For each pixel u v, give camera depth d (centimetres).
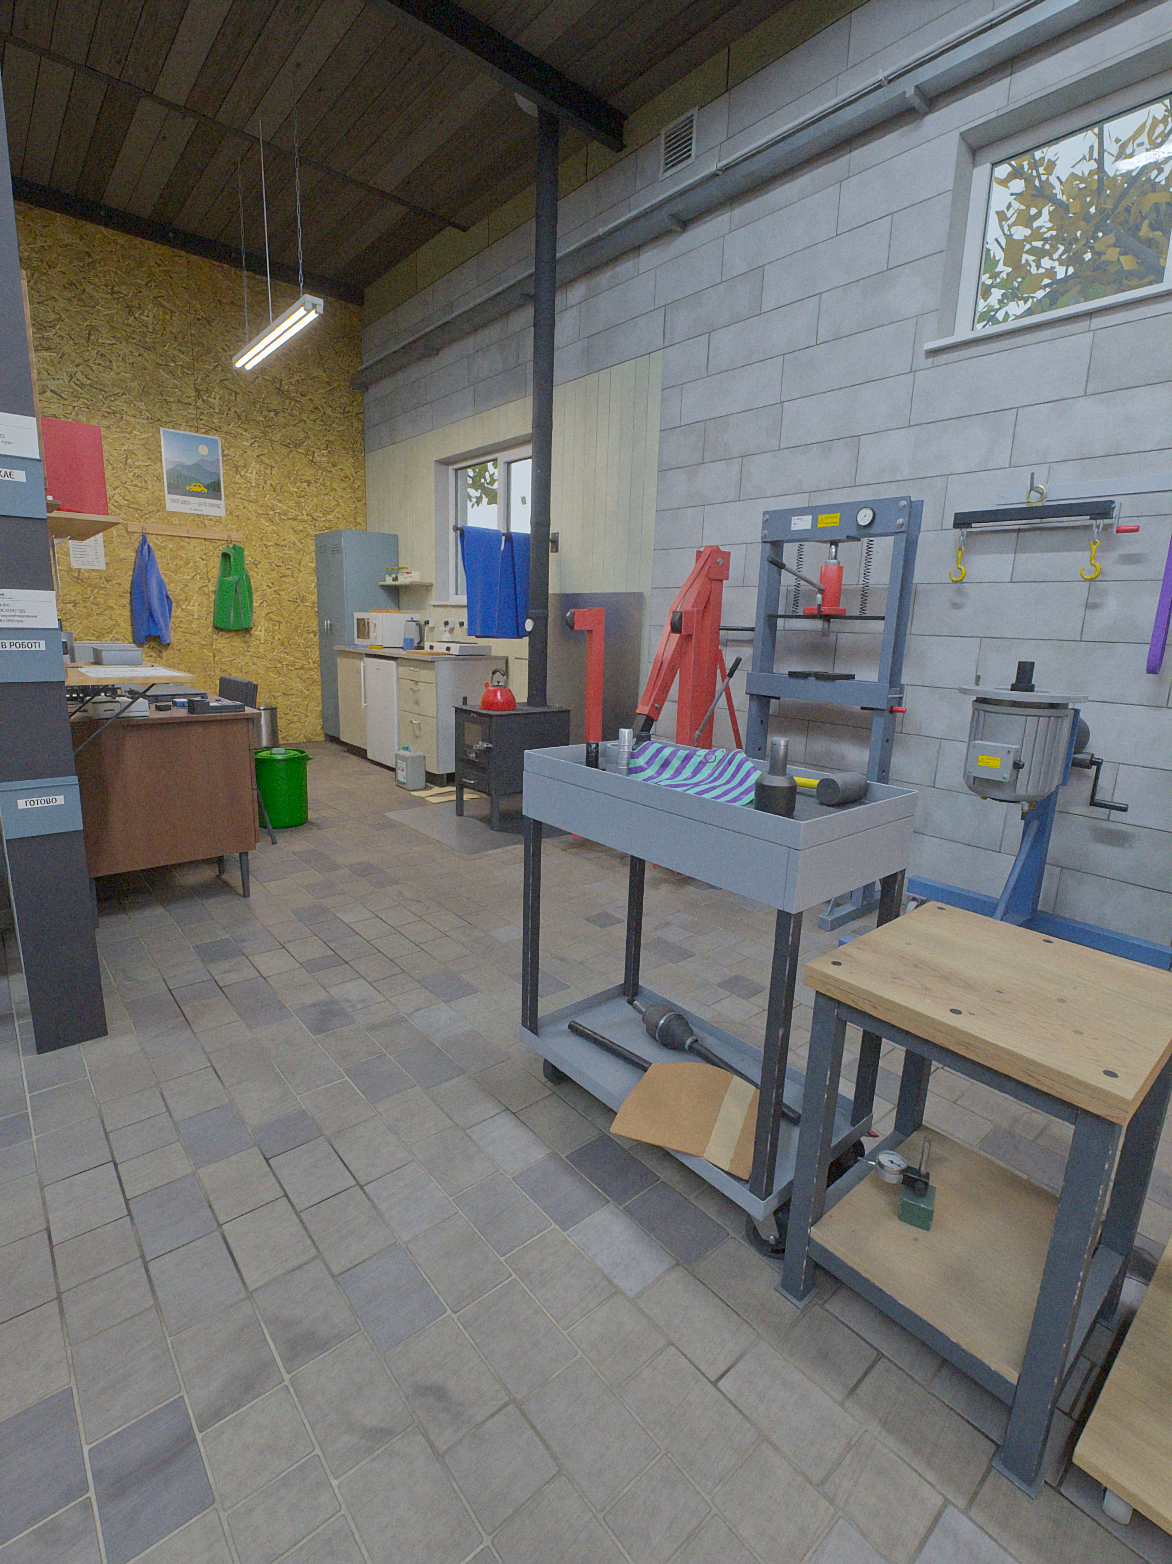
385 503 614.9
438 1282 123.8
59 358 487.3
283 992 217.9
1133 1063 86.8
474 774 399.1
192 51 331.3
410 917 275.8
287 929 261.6
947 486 273.0
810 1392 107.6
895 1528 90.8
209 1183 143.6
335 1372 108.1
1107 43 220.7
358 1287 122.3
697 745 350.3
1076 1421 104.2
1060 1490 95.5
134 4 305.3
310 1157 151.6
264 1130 159.0
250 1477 94.1
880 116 269.7
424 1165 150.6
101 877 305.3
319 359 595.3
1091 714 246.4
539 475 388.6
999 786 212.0
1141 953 231.7
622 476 401.0
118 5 305.9
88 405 502.4
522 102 359.6
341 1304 119.1
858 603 305.6
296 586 617.3
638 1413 103.9
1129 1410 93.4
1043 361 244.7
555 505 447.0
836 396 302.1
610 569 416.9
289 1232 132.8
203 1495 91.8
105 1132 156.6
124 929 256.5
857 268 288.9
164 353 525.4
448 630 560.3
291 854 343.3
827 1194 127.6
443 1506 91.9
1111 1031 93.9
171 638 563.0
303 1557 86.1
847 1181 130.8
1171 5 208.3
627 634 407.8
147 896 286.7
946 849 289.3
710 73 328.7
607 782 139.8
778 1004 115.2
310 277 572.8
